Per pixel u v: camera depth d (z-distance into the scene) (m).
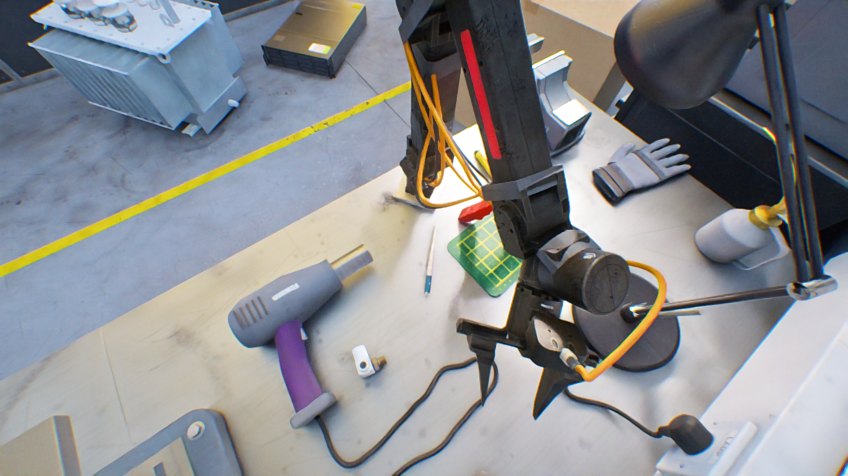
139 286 1.489
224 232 1.631
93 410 0.481
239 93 2.036
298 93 2.124
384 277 0.592
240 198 1.729
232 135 1.937
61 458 0.256
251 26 2.457
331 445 0.464
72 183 1.745
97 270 1.519
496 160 0.351
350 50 2.352
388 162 1.872
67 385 0.496
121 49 1.560
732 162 0.743
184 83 1.676
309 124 1.996
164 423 0.476
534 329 0.324
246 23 2.473
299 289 0.499
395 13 2.592
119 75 1.538
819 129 0.637
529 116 0.325
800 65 0.613
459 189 0.689
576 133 0.736
